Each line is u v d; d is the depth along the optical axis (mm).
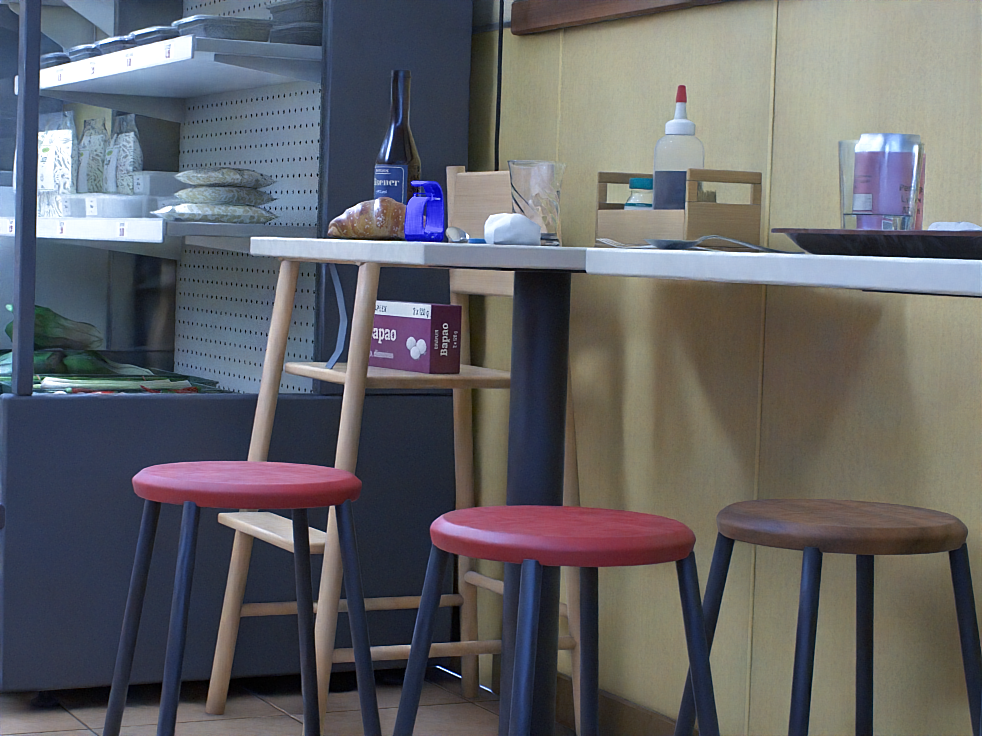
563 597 3336
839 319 2681
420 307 3130
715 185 2944
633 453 3143
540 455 2677
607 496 3212
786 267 1695
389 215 2653
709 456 2954
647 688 3102
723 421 2922
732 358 2902
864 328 2634
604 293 3224
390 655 3011
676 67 3039
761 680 2835
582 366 3285
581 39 3294
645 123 3117
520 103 3480
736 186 2896
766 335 2829
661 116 3076
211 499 2426
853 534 2218
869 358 2624
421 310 3128
